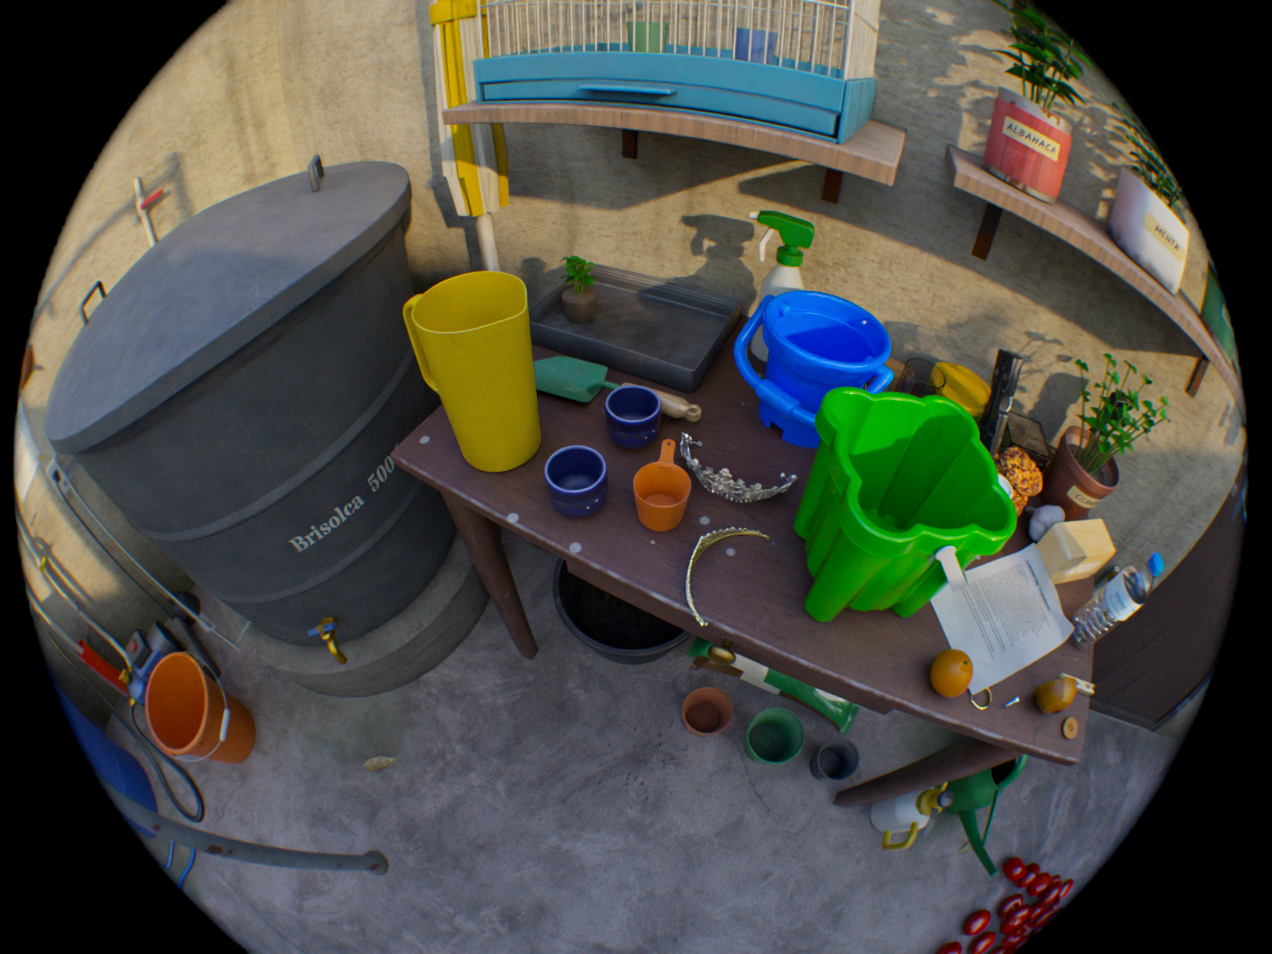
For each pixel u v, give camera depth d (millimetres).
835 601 458
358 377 742
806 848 924
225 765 944
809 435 649
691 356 784
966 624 487
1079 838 709
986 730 402
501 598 974
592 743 1124
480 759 1082
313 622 949
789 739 1086
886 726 1115
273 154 1057
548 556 1473
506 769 1070
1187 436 461
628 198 821
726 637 514
